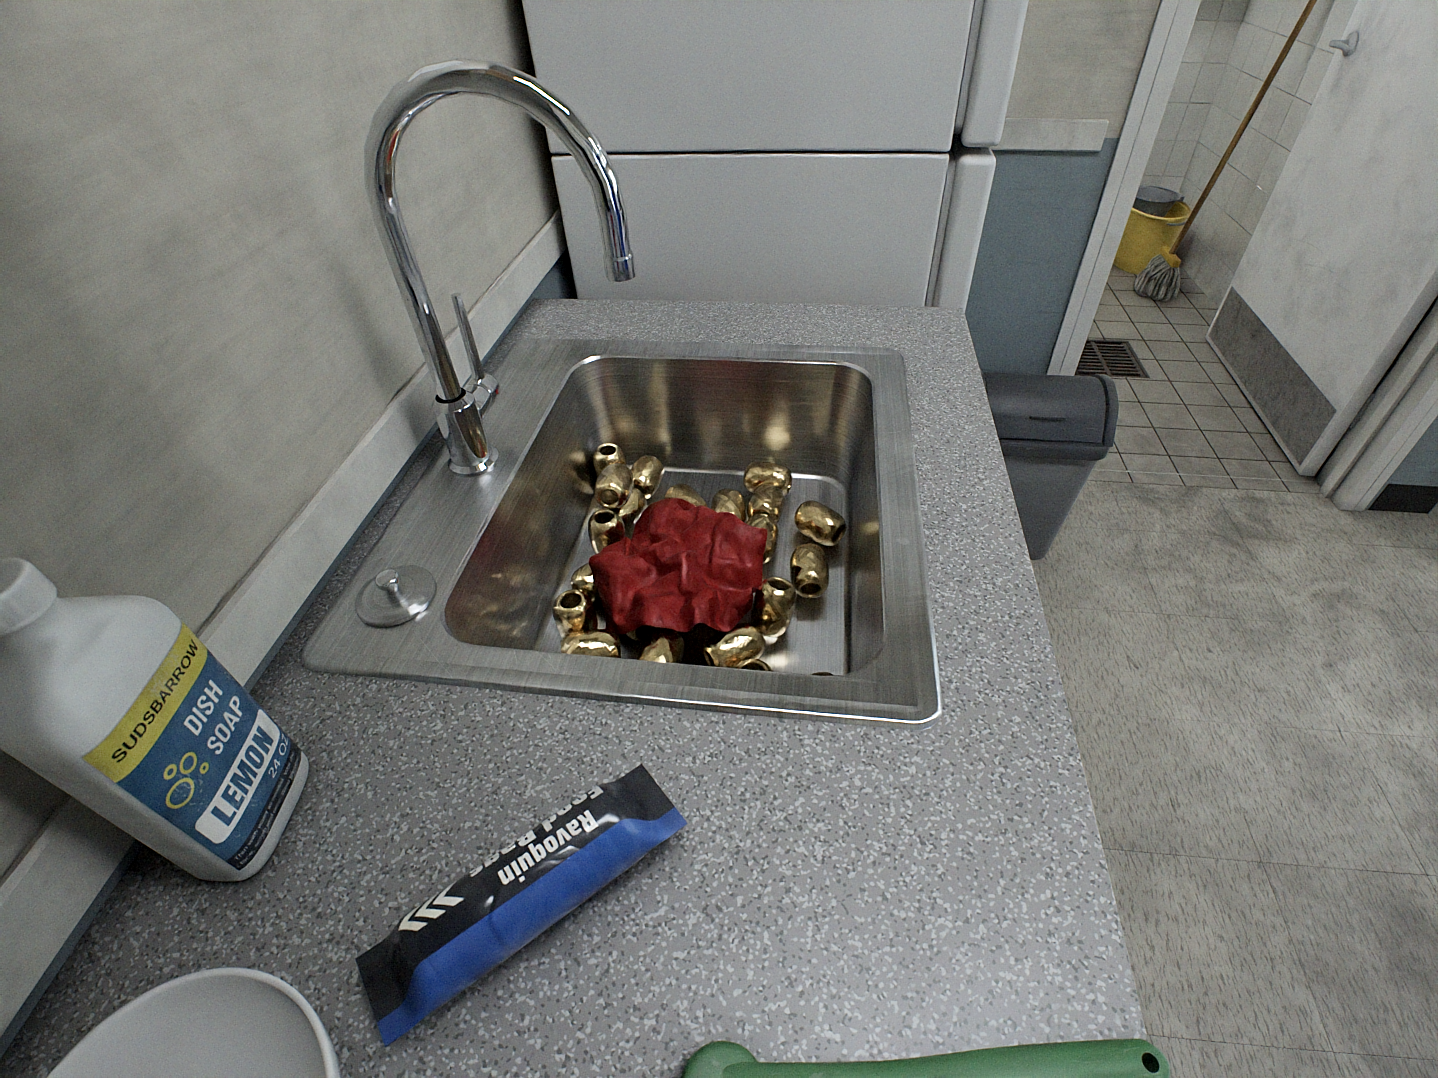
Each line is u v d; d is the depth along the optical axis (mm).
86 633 314
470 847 432
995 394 1549
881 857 418
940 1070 316
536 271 990
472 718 500
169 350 440
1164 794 1347
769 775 460
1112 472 2069
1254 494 1972
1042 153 1413
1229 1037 1052
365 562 617
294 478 562
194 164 446
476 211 828
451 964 345
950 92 843
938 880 406
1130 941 1162
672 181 963
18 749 301
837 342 877
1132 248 3013
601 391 902
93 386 392
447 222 766
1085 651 1604
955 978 369
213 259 468
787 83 860
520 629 725
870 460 742
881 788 450
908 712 485
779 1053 348
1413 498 1856
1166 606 1689
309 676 533
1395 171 1700
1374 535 1832
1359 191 1829
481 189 836
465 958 348
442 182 749
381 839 437
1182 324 2720
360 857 429
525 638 737
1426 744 1388
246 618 505
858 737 477
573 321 950
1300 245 2074
